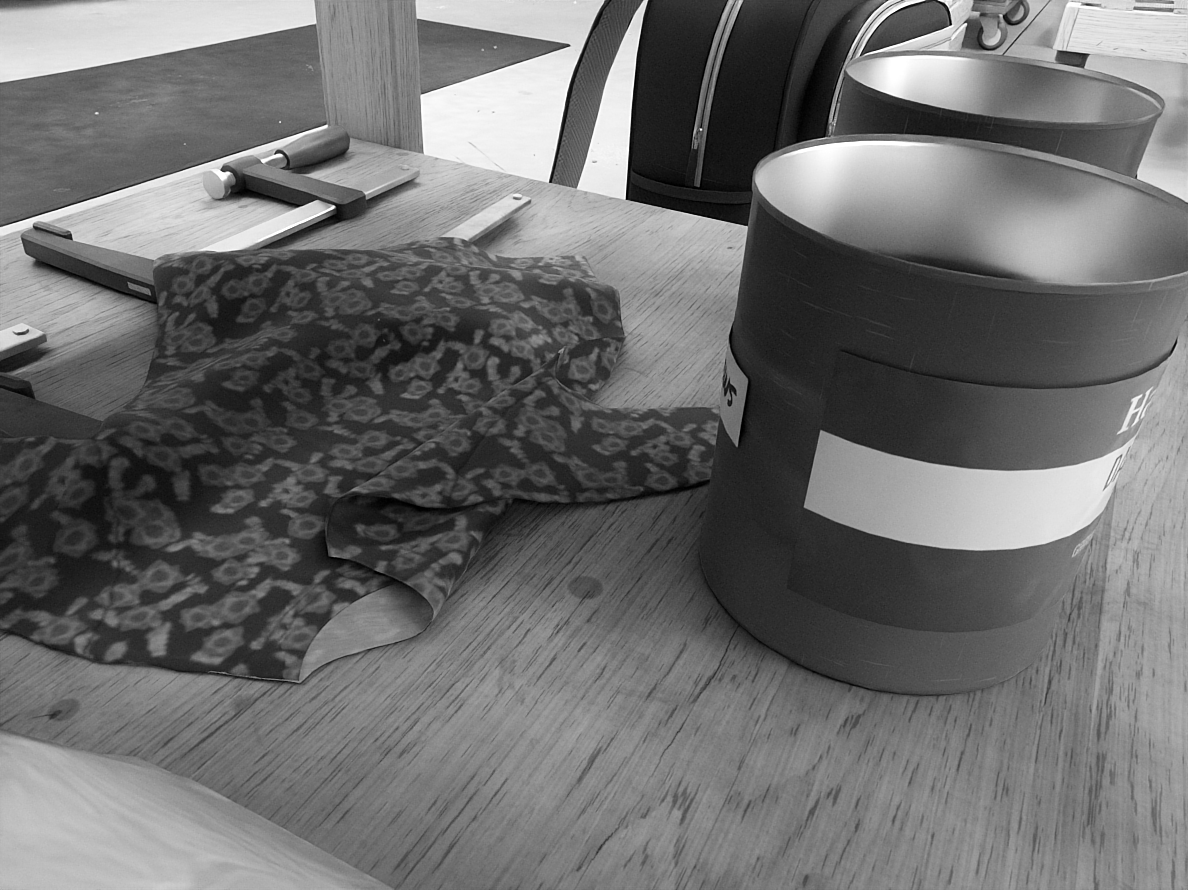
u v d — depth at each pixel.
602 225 0.783
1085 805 0.336
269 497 0.452
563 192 0.845
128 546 0.414
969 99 0.574
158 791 0.190
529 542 0.439
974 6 2.556
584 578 0.420
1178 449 0.537
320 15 0.895
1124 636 0.408
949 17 0.980
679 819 0.322
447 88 1.991
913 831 0.323
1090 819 0.331
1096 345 0.292
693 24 0.878
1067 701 0.376
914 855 0.316
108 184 1.391
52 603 0.388
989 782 0.342
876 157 0.408
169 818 0.173
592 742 0.346
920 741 0.355
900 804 0.332
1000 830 0.326
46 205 1.310
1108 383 0.303
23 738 0.179
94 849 0.158
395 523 0.438
